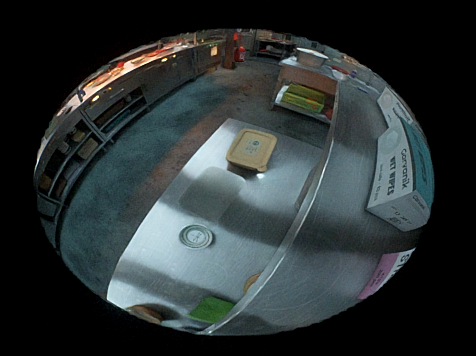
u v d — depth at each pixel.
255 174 0.615
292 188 0.599
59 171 1.037
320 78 1.182
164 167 1.573
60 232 1.178
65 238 1.163
